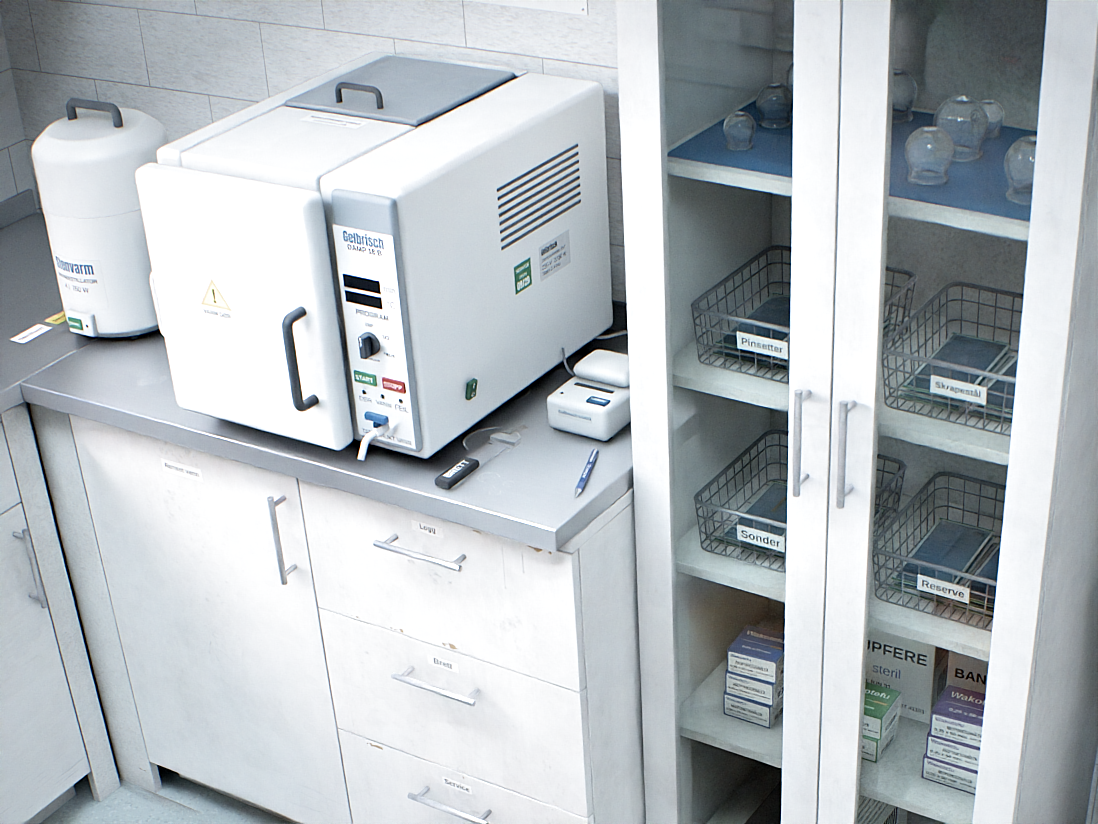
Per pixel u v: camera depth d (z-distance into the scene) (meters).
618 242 2.996
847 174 2.243
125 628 3.321
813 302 2.373
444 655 2.895
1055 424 2.285
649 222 2.437
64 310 3.155
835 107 2.200
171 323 2.736
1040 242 2.159
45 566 3.241
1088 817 3.141
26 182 3.641
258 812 3.520
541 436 2.788
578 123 2.764
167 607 3.216
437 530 2.746
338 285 2.589
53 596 3.282
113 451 3.055
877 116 2.178
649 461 2.668
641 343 2.557
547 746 2.885
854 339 2.372
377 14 2.988
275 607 3.054
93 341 3.141
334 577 2.931
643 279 2.494
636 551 2.779
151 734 3.468
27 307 3.278
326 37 3.069
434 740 3.025
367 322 2.576
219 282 2.633
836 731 2.767
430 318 2.589
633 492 2.732
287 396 2.691
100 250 3.012
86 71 3.408
